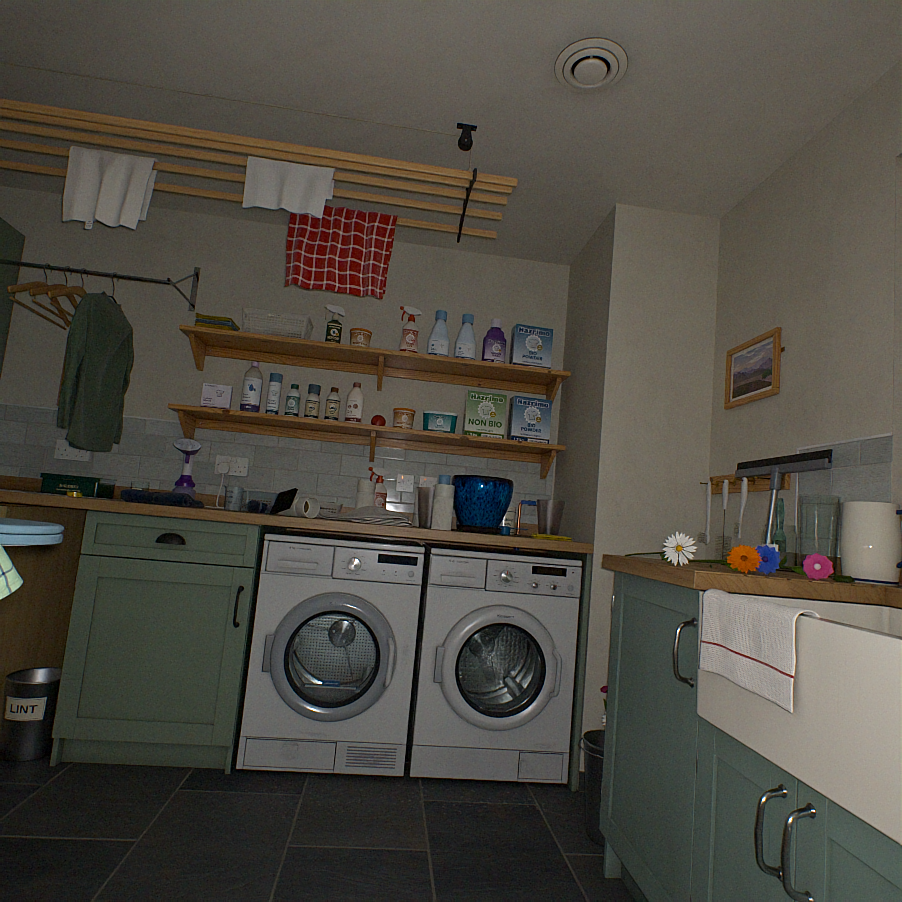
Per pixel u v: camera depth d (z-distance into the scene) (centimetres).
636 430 235.6
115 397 256.4
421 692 218.3
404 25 165.5
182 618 209.1
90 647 204.8
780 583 126.2
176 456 273.8
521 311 299.9
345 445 283.3
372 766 214.0
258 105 204.2
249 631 215.9
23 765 200.1
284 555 216.7
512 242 285.8
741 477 209.4
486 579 224.8
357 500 256.1
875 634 78.6
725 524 222.2
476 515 232.1
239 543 213.8
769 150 203.4
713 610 116.0
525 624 220.6
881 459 154.5
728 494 222.3
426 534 219.1
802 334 190.1
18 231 269.8
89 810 175.8
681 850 124.8
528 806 203.7
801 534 181.2
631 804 151.4
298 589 216.7
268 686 212.3
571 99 187.9
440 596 222.4
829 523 170.3
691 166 215.9
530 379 286.4
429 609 221.5
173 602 209.3
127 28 175.6
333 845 169.3
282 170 194.4
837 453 170.0
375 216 214.2
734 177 220.0
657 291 242.4
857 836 81.7
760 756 103.2
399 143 218.0
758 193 222.8
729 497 221.4
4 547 207.5
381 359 268.9
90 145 237.1
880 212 163.3
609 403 235.4
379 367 271.8
